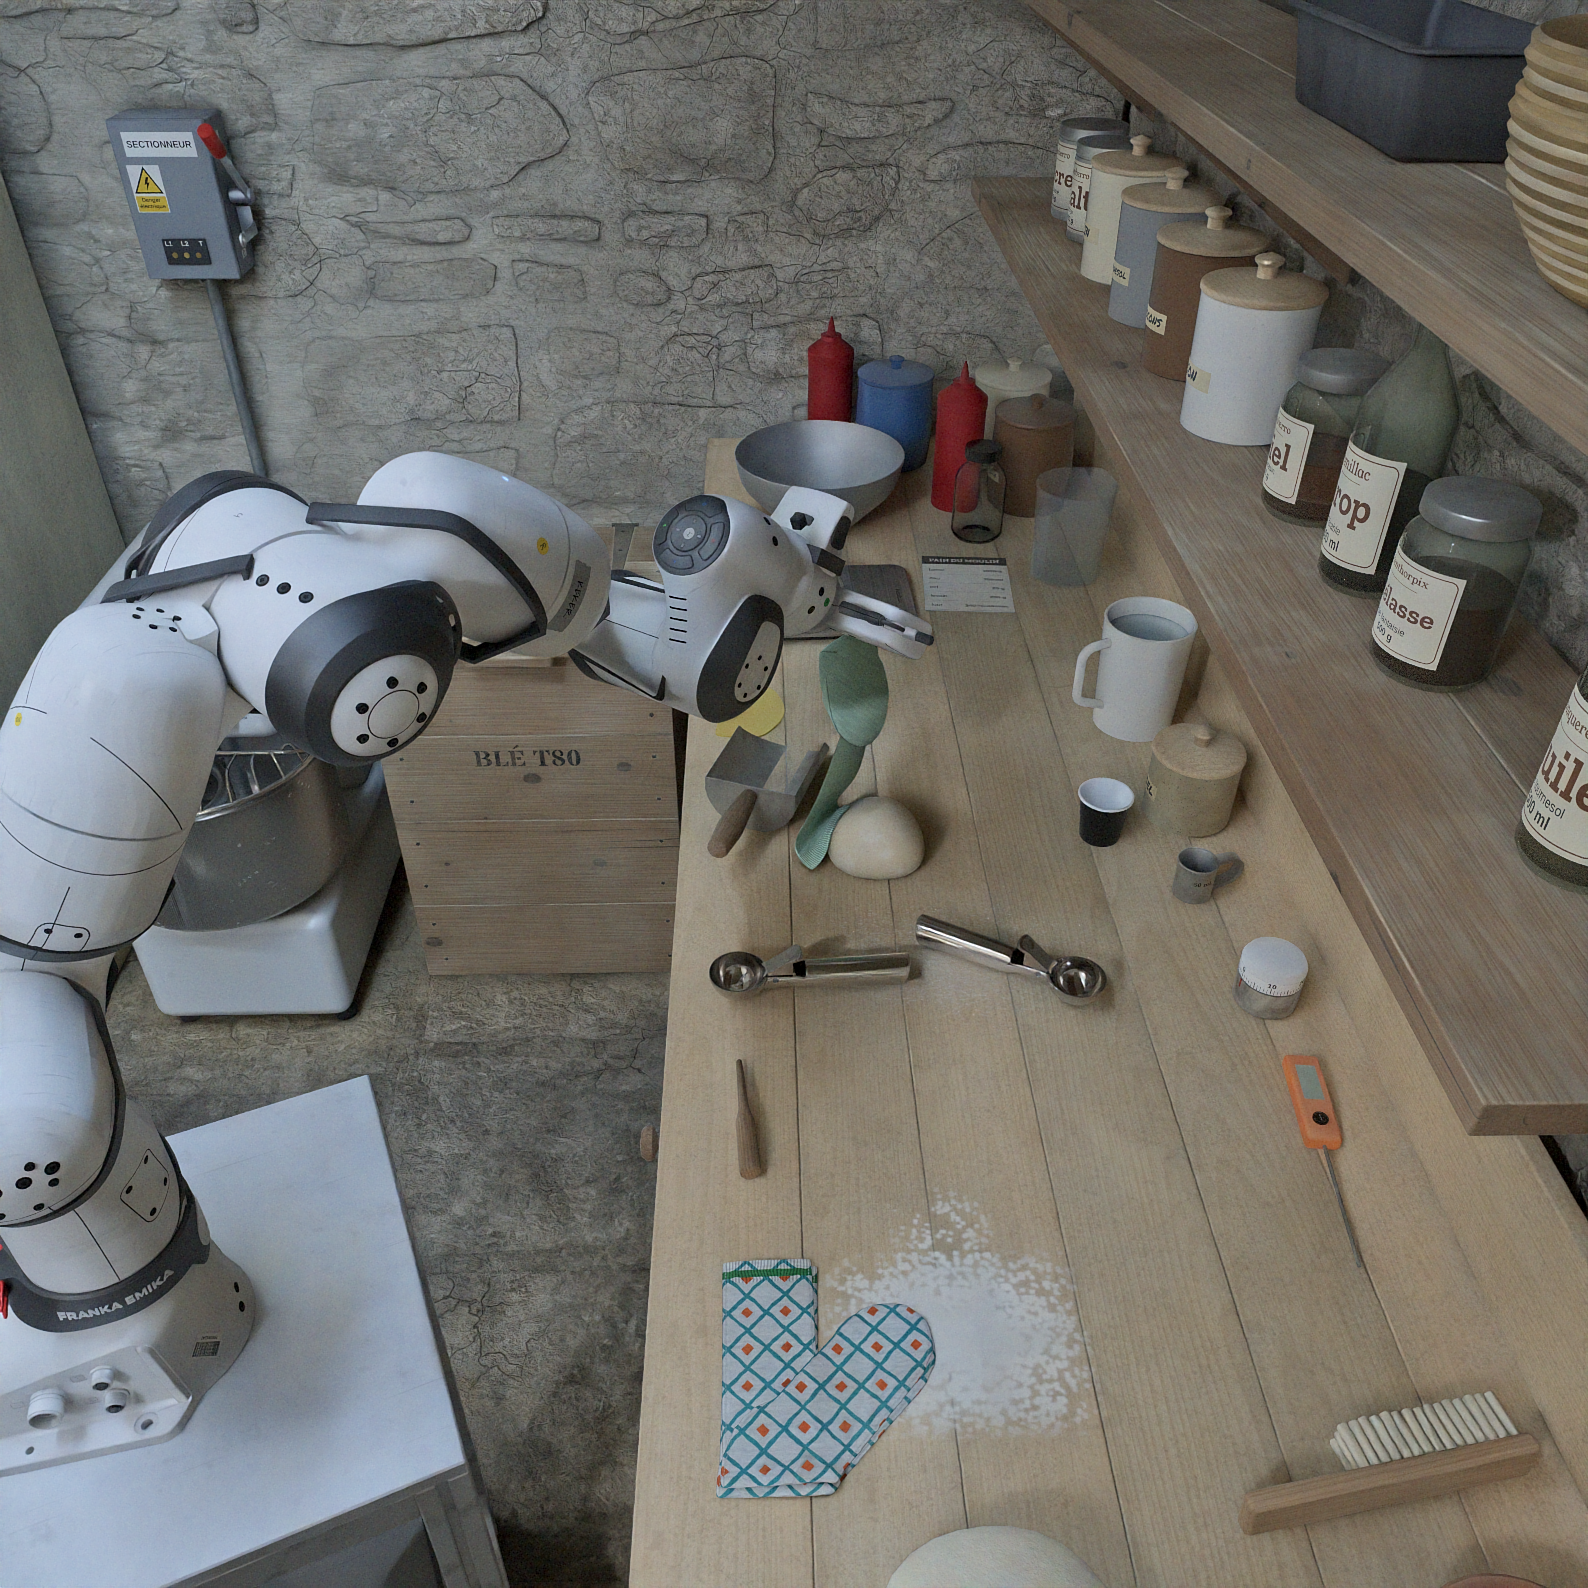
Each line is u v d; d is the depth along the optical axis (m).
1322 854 0.830
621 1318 1.998
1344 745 0.887
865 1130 1.189
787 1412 0.974
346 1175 1.149
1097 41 1.353
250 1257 1.085
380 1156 1.165
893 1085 1.230
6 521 2.168
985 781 1.605
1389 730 0.901
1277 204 0.889
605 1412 1.884
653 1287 1.064
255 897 2.166
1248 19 1.426
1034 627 1.897
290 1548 0.928
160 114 2.082
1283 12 1.471
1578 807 0.740
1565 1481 0.945
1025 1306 1.051
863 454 2.201
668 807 2.332
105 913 0.756
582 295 2.322
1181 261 1.356
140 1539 0.911
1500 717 0.915
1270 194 0.901
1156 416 1.346
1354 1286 1.067
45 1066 0.760
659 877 2.430
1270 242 1.358
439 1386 0.999
